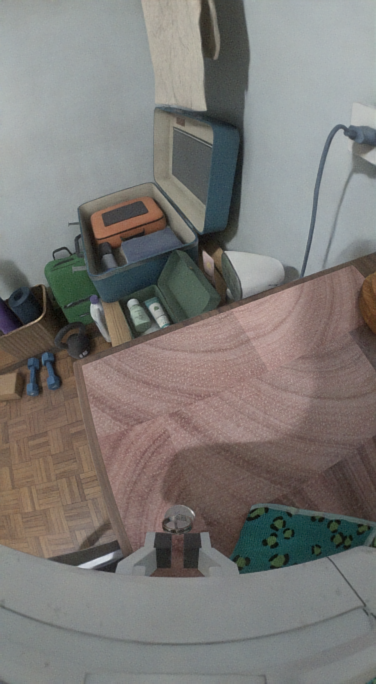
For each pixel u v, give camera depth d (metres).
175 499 0.192
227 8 0.284
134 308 0.811
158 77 0.491
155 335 0.284
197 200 0.932
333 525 0.154
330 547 0.140
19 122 0.735
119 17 0.494
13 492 0.974
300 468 0.191
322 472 0.185
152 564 0.111
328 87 0.271
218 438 0.217
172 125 0.912
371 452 0.184
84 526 0.886
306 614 0.052
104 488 0.203
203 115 0.668
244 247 0.909
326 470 0.185
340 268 0.307
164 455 0.214
